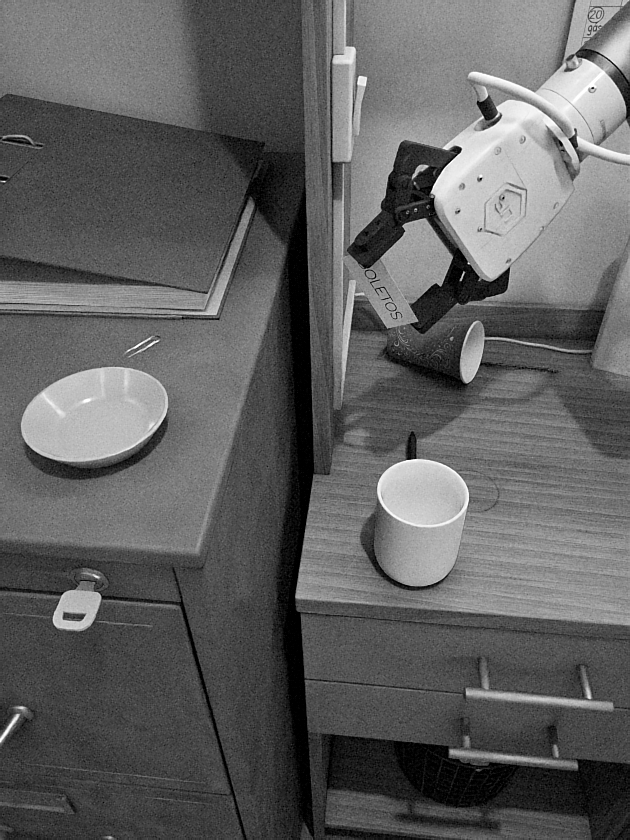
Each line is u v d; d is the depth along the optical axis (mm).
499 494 713
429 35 707
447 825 1086
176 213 587
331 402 698
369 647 672
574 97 478
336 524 686
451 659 671
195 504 379
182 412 439
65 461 380
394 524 570
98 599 375
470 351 873
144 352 490
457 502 604
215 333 507
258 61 741
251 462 492
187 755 545
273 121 782
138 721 510
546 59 710
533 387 846
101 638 430
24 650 452
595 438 775
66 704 503
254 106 773
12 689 496
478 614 608
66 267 500
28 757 586
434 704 739
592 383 850
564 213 819
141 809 648
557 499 706
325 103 480
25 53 761
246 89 762
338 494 717
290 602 797
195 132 730
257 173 681
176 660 439
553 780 1135
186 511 376
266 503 573
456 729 774
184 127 735
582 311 891
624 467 739
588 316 895
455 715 751
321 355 630
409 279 902
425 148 472
